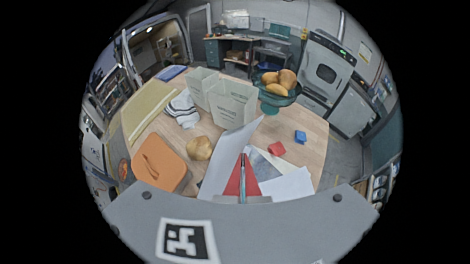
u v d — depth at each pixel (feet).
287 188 0.930
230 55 6.471
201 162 1.072
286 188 0.931
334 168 3.615
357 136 4.579
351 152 3.971
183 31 5.652
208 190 0.707
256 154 1.127
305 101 4.669
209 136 1.236
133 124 1.311
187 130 1.273
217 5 3.383
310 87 4.038
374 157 2.376
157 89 1.823
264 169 1.041
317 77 3.340
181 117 1.305
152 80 2.139
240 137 0.825
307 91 4.247
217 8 3.679
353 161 3.656
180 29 5.344
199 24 4.882
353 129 3.530
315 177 0.972
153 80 2.125
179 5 2.979
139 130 1.241
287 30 3.502
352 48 1.765
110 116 5.350
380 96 1.591
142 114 1.431
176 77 2.045
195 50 7.550
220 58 6.563
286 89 1.064
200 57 8.090
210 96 0.947
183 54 8.550
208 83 1.121
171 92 1.698
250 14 3.699
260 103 1.529
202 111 1.436
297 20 2.783
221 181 0.659
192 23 4.845
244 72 7.309
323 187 3.224
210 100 0.997
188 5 3.221
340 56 1.933
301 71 3.702
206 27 5.042
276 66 5.834
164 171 0.713
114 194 1.928
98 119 3.092
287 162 1.078
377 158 2.029
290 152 1.144
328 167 3.677
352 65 1.750
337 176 3.381
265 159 1.096
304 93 4.482
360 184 2.159
